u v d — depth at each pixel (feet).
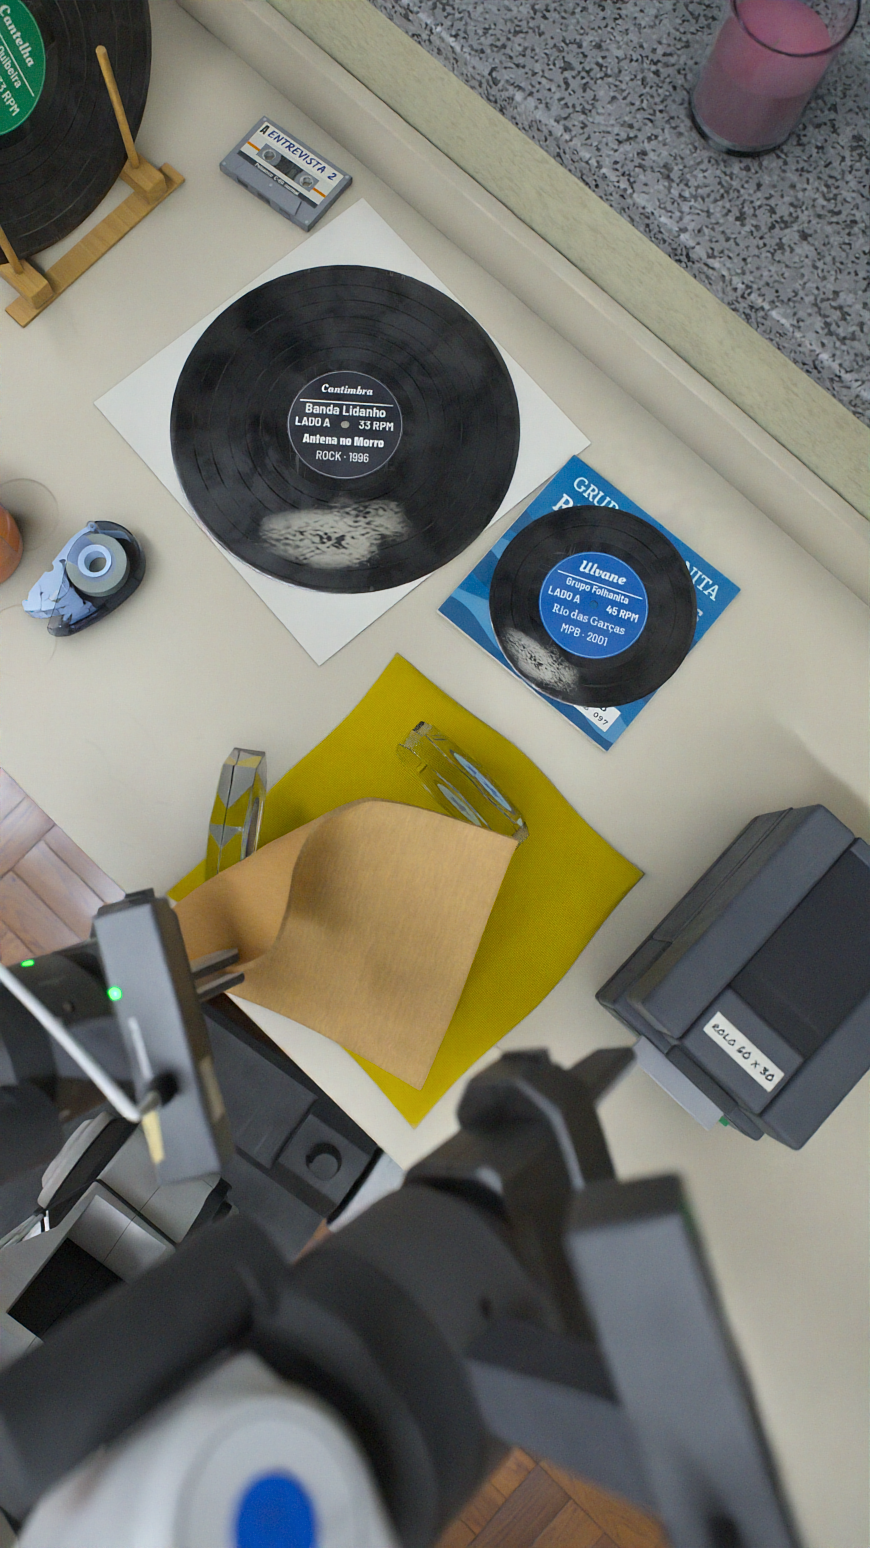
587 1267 0.840
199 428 2.929
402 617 2.864
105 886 5.680
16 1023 1.641
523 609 2.846
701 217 2.341
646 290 2.696
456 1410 0.989
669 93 2.386
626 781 2.801
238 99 3.093
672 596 2.853
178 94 3.095
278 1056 4.983
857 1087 2.688
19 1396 0.896
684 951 2.342
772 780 2.803
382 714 2.820
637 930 2.744
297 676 2.839
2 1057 1.600
